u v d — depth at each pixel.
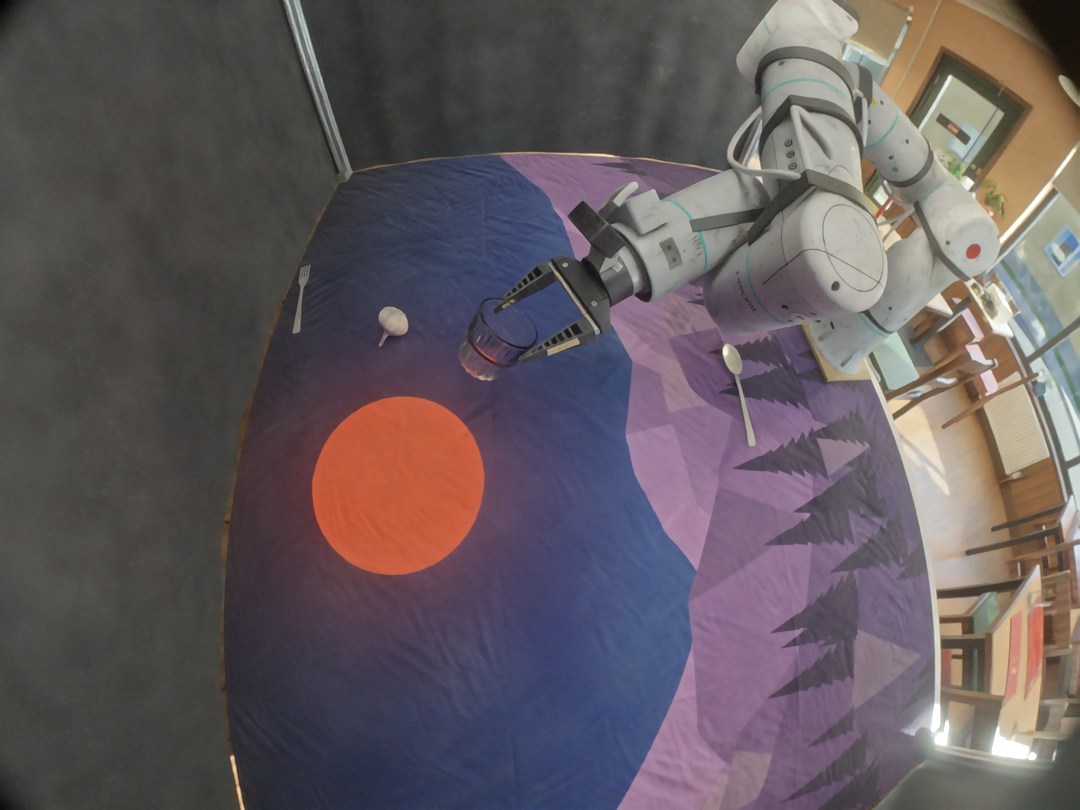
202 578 0.344
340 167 0.791
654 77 0.623
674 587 0.393
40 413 0.145
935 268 0.268
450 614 0.385
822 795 0.208
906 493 0.420
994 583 0.470
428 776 0.287
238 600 0.374
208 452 0.402
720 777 0.265
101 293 0.216
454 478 0.461
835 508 0.423
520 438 0.485
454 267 0.632
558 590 0.398
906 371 0.962
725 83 0.605
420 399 0.512
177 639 0.269
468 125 0.762
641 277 0.327
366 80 0.605
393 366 0.537
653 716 0.320
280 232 0.577
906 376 0.951
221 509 0.420
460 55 0.580
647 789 0.271
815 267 0.180
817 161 0.177
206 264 0.392
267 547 0.411
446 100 0.688
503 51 0.582
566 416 0.499
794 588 0.377
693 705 0.321
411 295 0.603
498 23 0.514
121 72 0.135
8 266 0.092
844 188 0.162
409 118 0.726
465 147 0.824
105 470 0.225
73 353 0.185
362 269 0.639
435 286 0.611
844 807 0.180
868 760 0.214
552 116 0.749
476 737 0.315
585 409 0.503
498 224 0.692
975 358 0.539
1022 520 0.691
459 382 0.524
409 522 0.435
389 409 0.505
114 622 0.187
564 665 0.357
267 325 0.571
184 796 0.152
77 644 0.131
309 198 0.686
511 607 0.389
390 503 0.445
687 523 0.429
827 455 0.463
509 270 0.627
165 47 0.173
